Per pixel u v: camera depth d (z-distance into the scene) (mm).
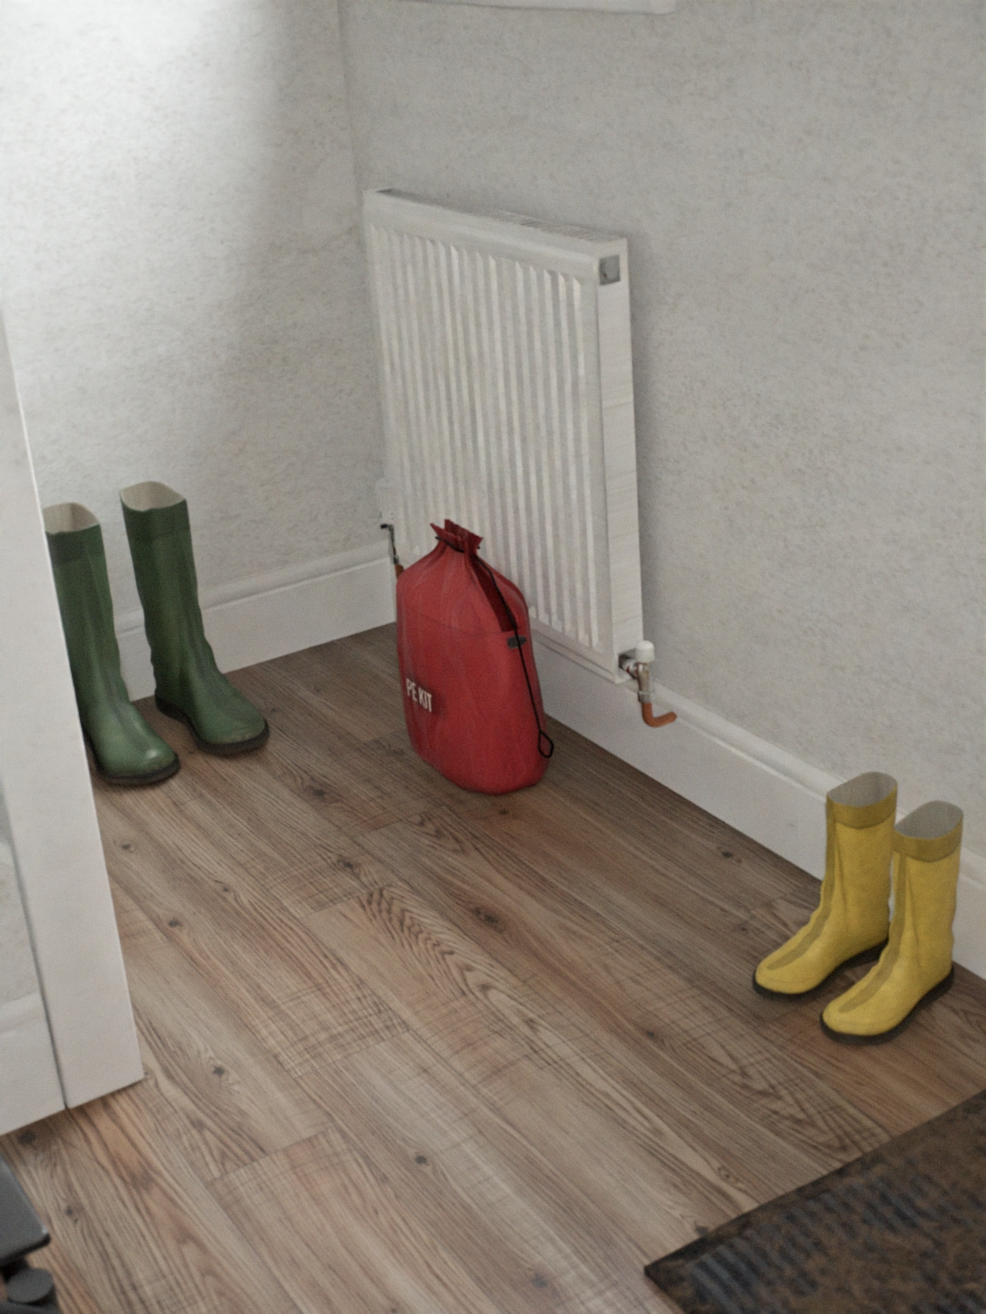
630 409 2343
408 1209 1805
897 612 2061
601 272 2253
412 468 2811
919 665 2054
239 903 2358
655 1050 2010
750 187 2076
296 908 2337
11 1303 1382
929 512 1971
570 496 2437
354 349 2984
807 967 2075
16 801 1839
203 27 2682
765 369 2143
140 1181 1873
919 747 2093
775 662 2285
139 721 2736
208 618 2979
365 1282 1717
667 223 2227
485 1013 2097
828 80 1922
